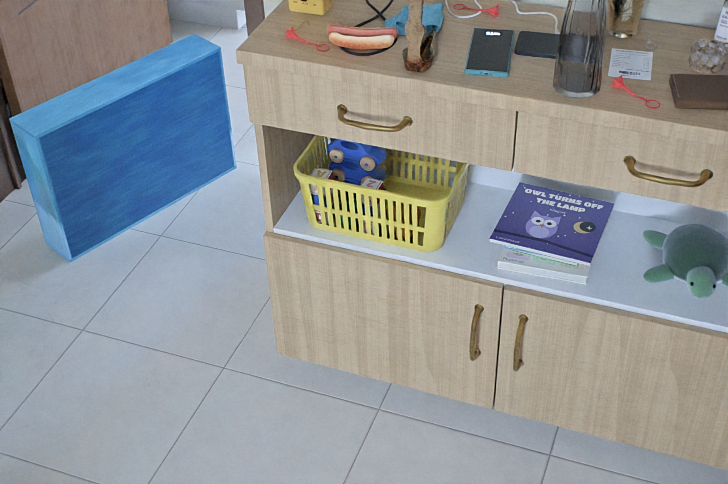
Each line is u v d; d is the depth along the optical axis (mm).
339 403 2362
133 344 2530
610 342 2009
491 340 2123
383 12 1967
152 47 3588
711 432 2061
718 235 2010
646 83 1739
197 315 2605
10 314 2627
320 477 2201
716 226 2127
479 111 1787
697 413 2042
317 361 2369
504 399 2220
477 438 2271
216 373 2446
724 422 2031
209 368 2460
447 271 2069
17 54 2867
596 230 2042
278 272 2229
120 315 2613
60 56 3067
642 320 1946
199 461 2243
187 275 2727
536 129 1768
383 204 2045
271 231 2187
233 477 2207
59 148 2586
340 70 1814
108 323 2591
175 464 2238
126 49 3423
